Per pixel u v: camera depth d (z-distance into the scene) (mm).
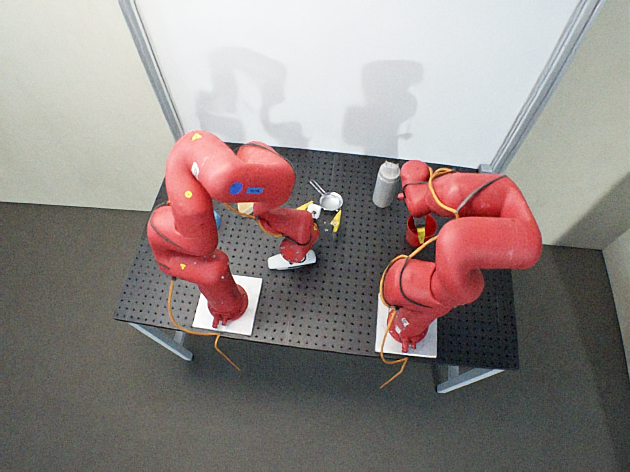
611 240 1960
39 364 1763
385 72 1094
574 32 828
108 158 1758
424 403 1701
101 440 1606
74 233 2128
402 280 737
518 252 562
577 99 1187
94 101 1424
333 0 914
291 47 1059
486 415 1668
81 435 1612
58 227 2148
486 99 1119
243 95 1245
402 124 1270
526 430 1628
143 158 1740
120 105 1439
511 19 875
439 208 708
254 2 942
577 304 1919
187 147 689
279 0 931
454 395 1716
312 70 1123
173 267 875
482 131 1239
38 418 1637
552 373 1750
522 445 1597
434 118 1224
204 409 1689
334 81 1150
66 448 1580
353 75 1120
